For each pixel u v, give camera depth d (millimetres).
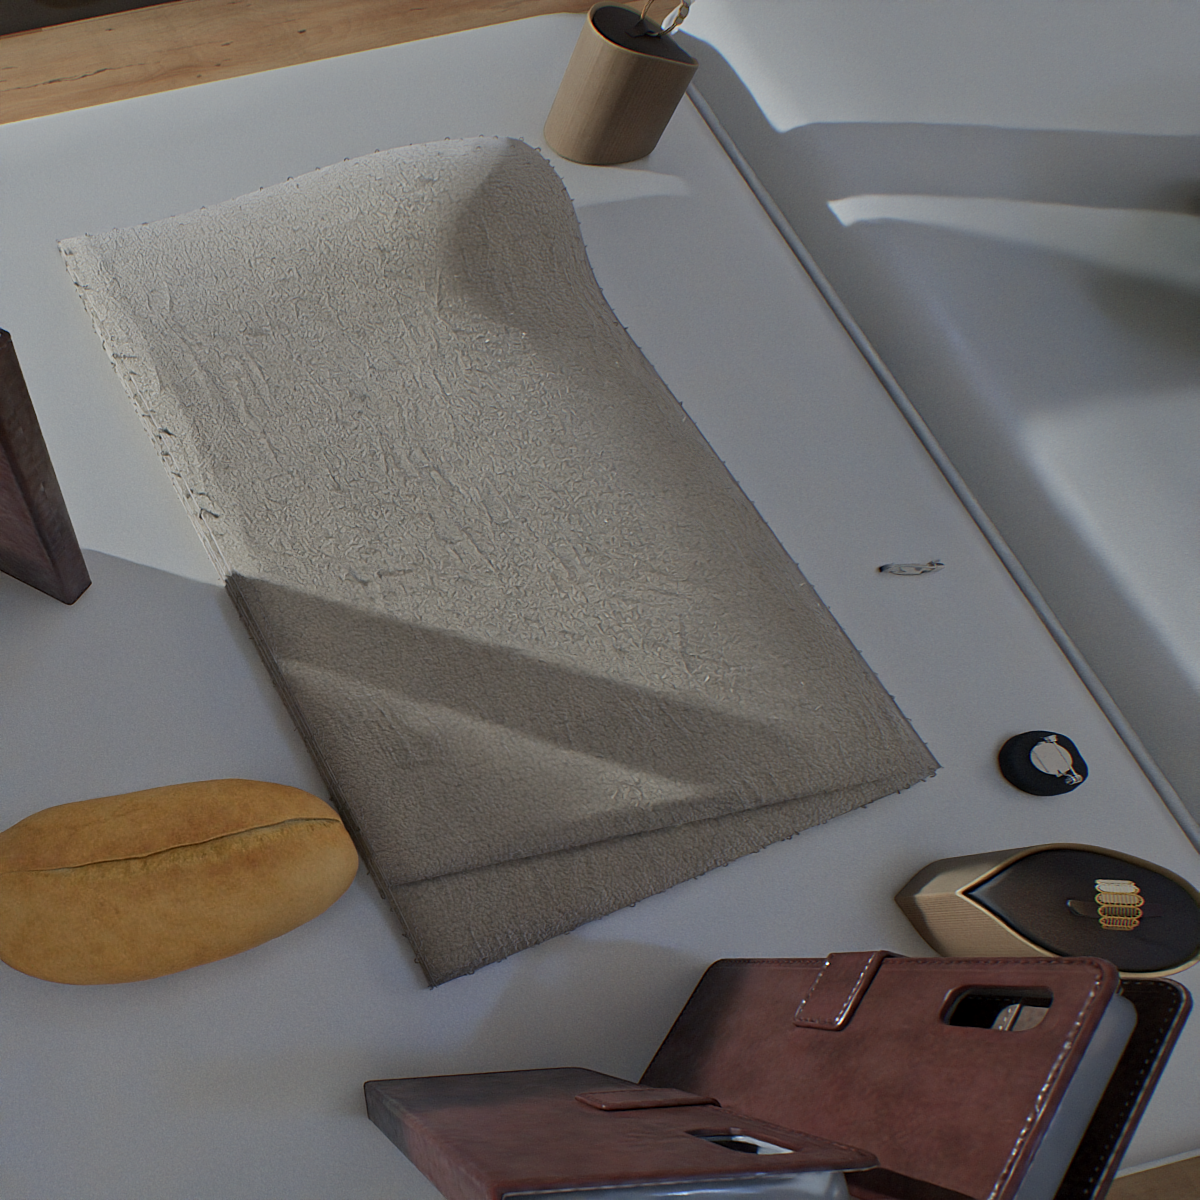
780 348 418
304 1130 330
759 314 424
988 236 433
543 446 380
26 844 323
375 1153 328
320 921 350
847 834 355
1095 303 421
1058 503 401
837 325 431
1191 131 446
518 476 377
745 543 372
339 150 454
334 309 399
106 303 409
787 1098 253
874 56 464
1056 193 438
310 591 366
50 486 305
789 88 463
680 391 412
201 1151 329
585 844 341
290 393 391
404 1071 335
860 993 253
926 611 381
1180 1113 329
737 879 351
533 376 391
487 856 335
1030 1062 191
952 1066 209
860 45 466
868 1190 207
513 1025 338
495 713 350
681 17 393
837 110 458
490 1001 341
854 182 447
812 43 469
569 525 370
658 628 357
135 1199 325
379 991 342
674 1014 338
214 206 427
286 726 371
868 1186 208
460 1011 340
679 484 378
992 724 367
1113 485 397
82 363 421
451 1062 335
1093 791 360
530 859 340
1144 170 440
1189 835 379
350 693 354
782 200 467
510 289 398
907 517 394
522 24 479
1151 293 421
